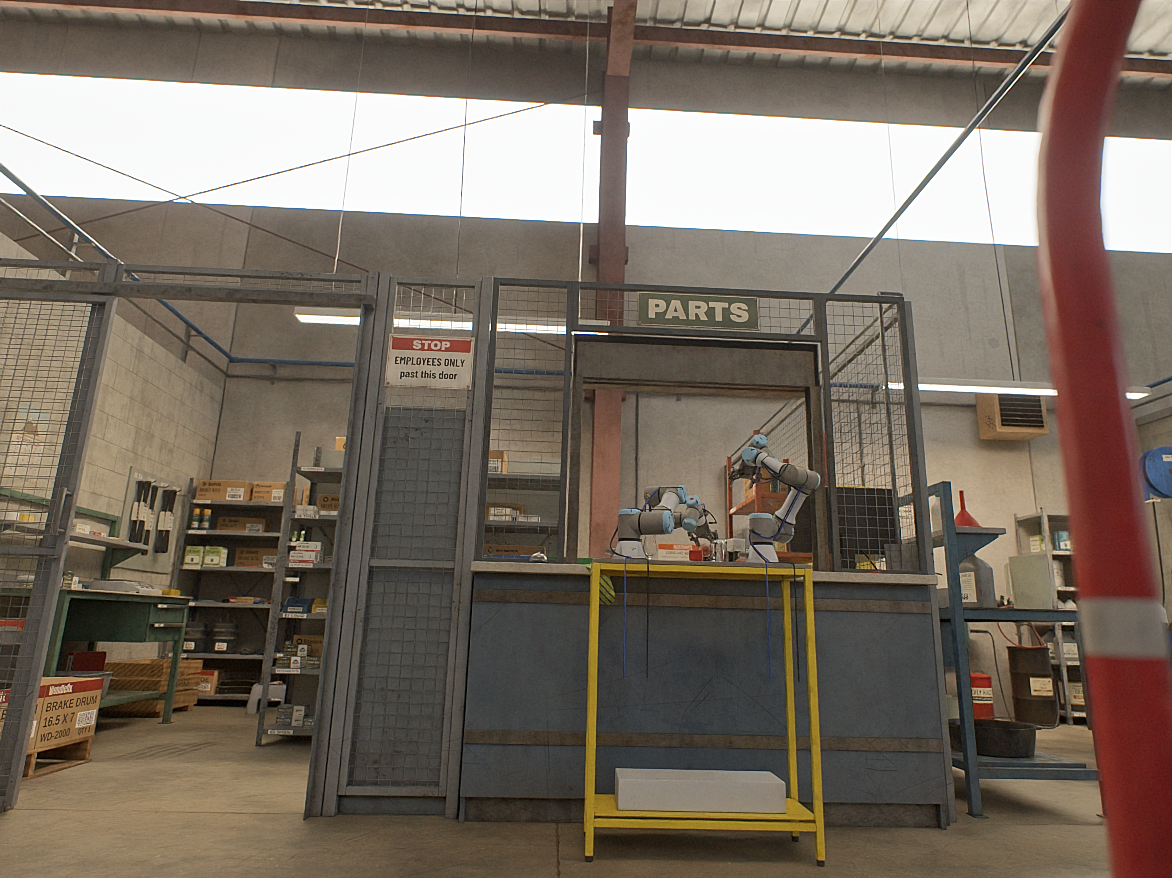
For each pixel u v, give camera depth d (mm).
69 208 7969
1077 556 624
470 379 3462
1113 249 8536
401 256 8038
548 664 3081
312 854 2496
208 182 8068
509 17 8283
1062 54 667
